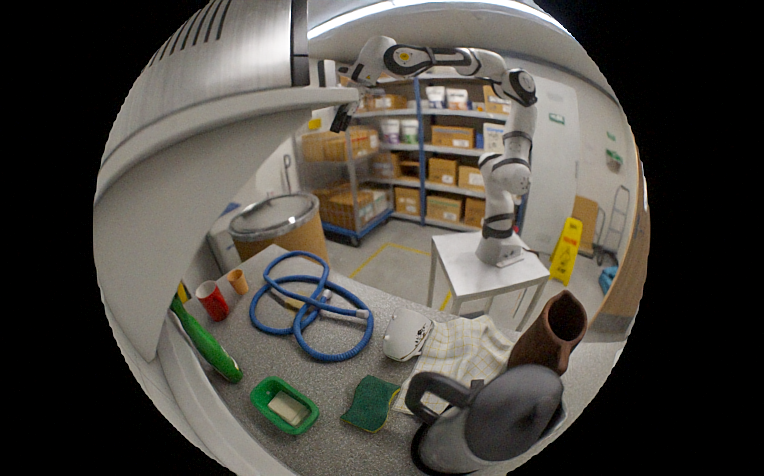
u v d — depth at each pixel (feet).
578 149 4.064
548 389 0.326
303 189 8.407
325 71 0.756
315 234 3.918
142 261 0.355
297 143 7.908
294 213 3.719
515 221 7.997
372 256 7.633
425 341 1.286
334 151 6.685
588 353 0.725
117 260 0.245
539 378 0.385
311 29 3.967
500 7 1.794
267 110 0.566
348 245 8.390
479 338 1.210
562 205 5.257
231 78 0.494
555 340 0.610
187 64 0.309
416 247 7.867
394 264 7.135
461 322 1.384
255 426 0.745
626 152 2.568
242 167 0.647
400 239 8.443
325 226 8.463
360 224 7.975
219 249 5.204
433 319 1.559
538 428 0.210
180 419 0.181
